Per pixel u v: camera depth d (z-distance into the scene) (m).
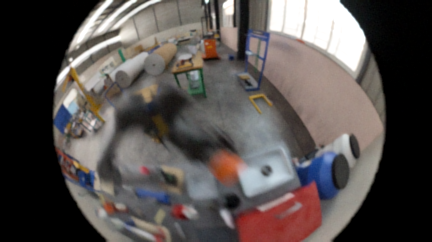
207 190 0.445
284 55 1.687
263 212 0.248
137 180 0.245
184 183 0.471
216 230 0.286
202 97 2.225
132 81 3.467
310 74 1.188
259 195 0.406
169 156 1.391
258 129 1.625
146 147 1.481
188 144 0.187
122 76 2.799
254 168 0.507
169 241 0.191
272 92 2.252
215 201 0.407
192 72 2.286
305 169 0.515
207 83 2.593
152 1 6.542
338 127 0.765
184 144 0.184
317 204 0.183
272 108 1.912
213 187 0.412
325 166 0.333
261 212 0.256
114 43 9.741
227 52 4.574
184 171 0.517
